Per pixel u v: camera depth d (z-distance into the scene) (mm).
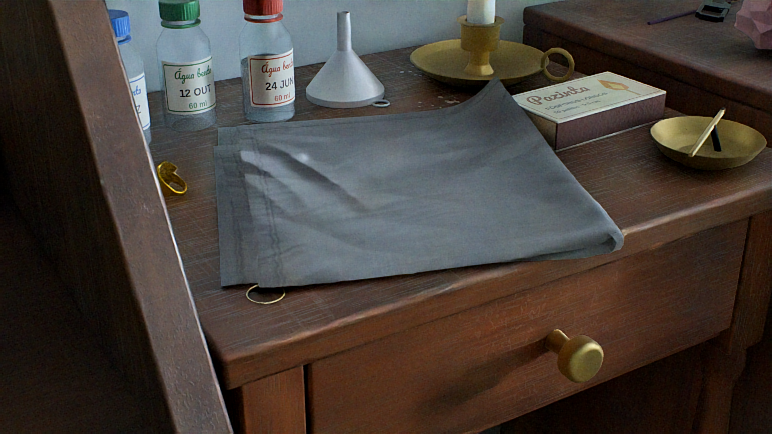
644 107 683
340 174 605
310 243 523
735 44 800
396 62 826
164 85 669
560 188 576
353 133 671
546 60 782
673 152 611
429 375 525
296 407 484
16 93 439
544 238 521
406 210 559
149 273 332
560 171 593
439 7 887
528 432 1085
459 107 708
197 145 660
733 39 813
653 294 600
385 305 476
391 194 578
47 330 410
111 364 387
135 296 329
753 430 791
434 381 529
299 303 476
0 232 491
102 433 349
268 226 541
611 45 824
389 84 774
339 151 638
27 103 420
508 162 619
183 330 332
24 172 473
